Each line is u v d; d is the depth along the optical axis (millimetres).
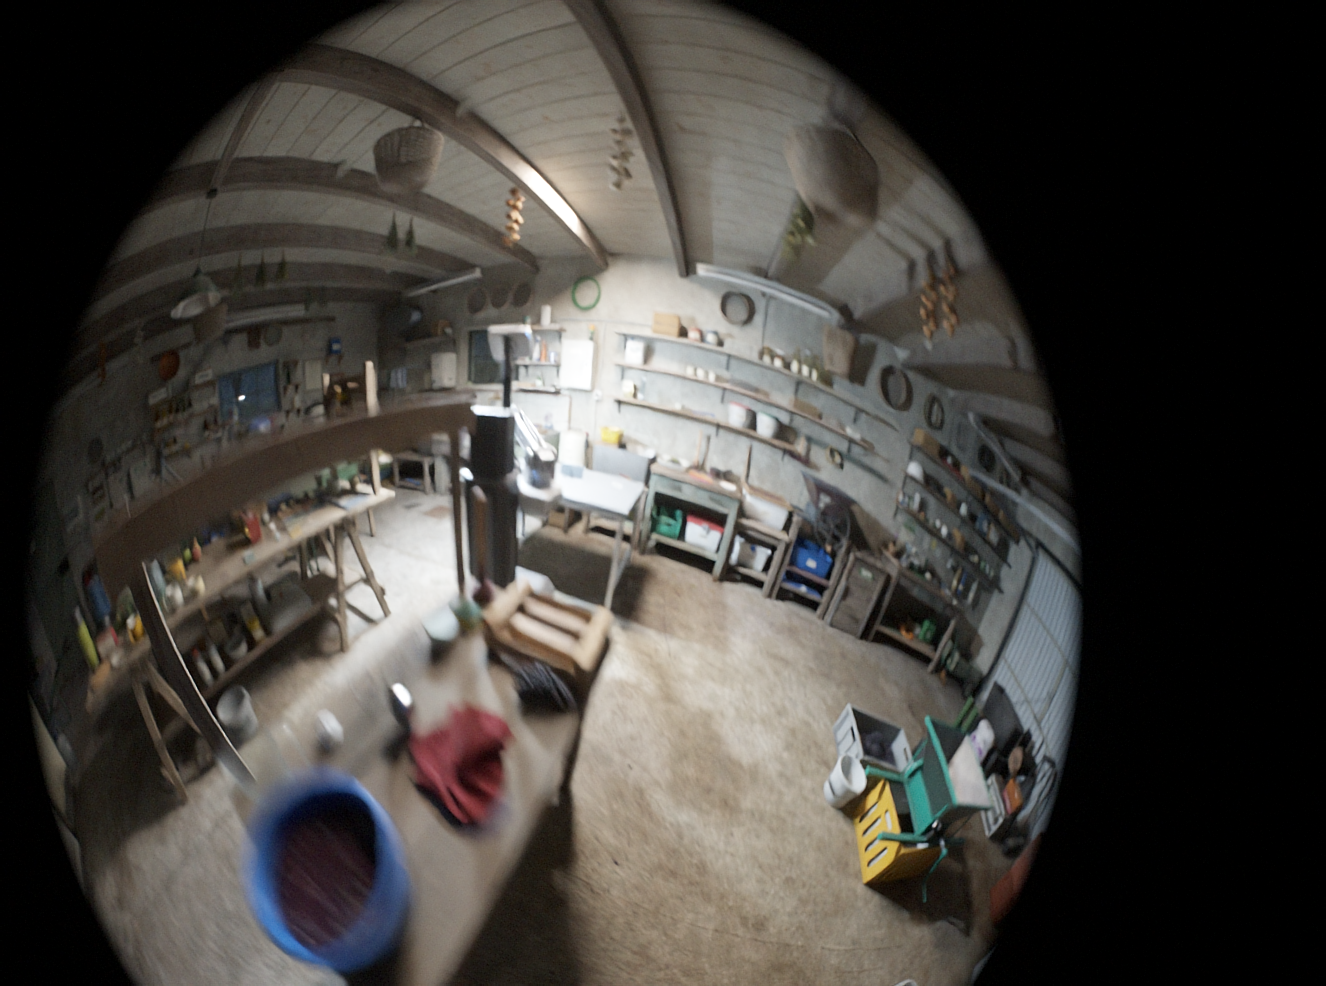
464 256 2634
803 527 2672
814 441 2336
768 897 863
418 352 3968
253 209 589
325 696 1496
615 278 2572
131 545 160
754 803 1223
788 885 879
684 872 1012
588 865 1050
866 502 2240
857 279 1021
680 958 746
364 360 4116
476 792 534
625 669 1920
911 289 533
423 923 346
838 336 1746
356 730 595
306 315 2852
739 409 2457
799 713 1652
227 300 1427
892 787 872
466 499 1525
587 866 1047
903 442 1741
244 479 338
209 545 1170
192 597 806
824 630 2416
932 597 1708
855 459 2147
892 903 574
